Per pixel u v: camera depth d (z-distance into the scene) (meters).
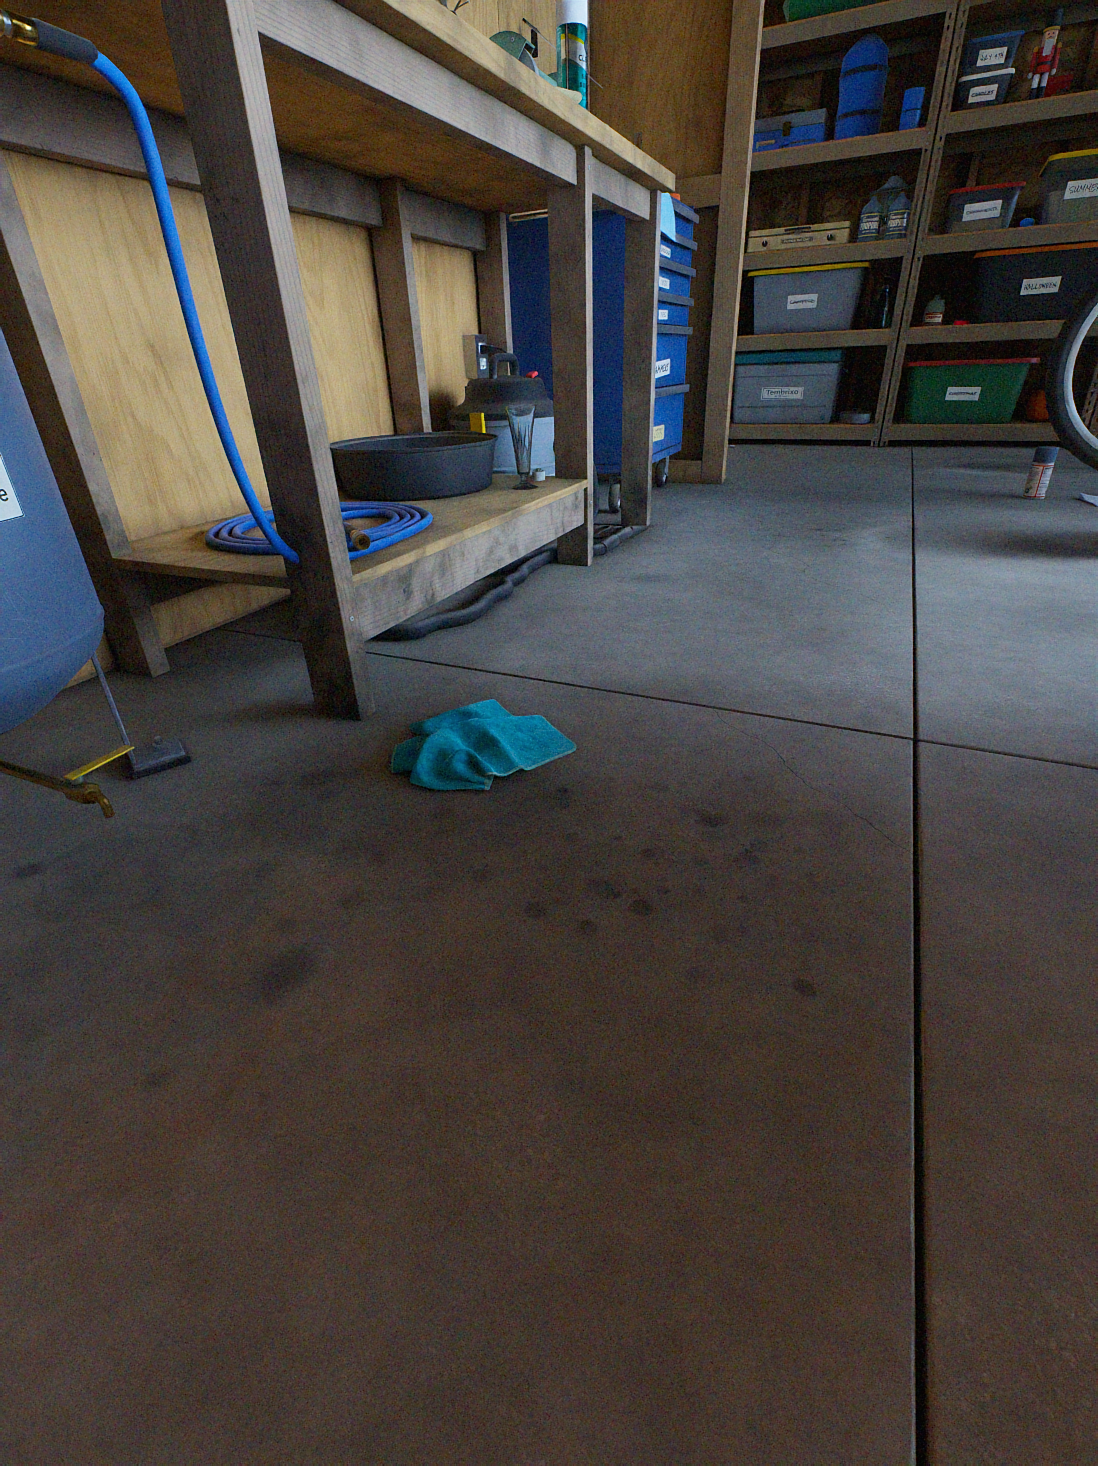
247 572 1.018
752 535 2.040
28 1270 0.419
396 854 0.764
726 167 2.388
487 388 1.842
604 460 2.305
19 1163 0.476
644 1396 0.358
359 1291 0.403
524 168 1.286
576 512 1.691
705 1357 0.371
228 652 1.336
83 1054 0.551
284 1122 0.496
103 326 1.151
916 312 3.873
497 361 1.854
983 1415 0.347
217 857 0.770
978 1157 0.457
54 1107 0.512
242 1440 0.349
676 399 2.646
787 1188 0.445
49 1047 0.558
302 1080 0.524
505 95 1.117
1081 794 0.818
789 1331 0.380
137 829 0.824
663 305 2.326
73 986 0.614
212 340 1.335
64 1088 0.526
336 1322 0.390
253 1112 0.503
